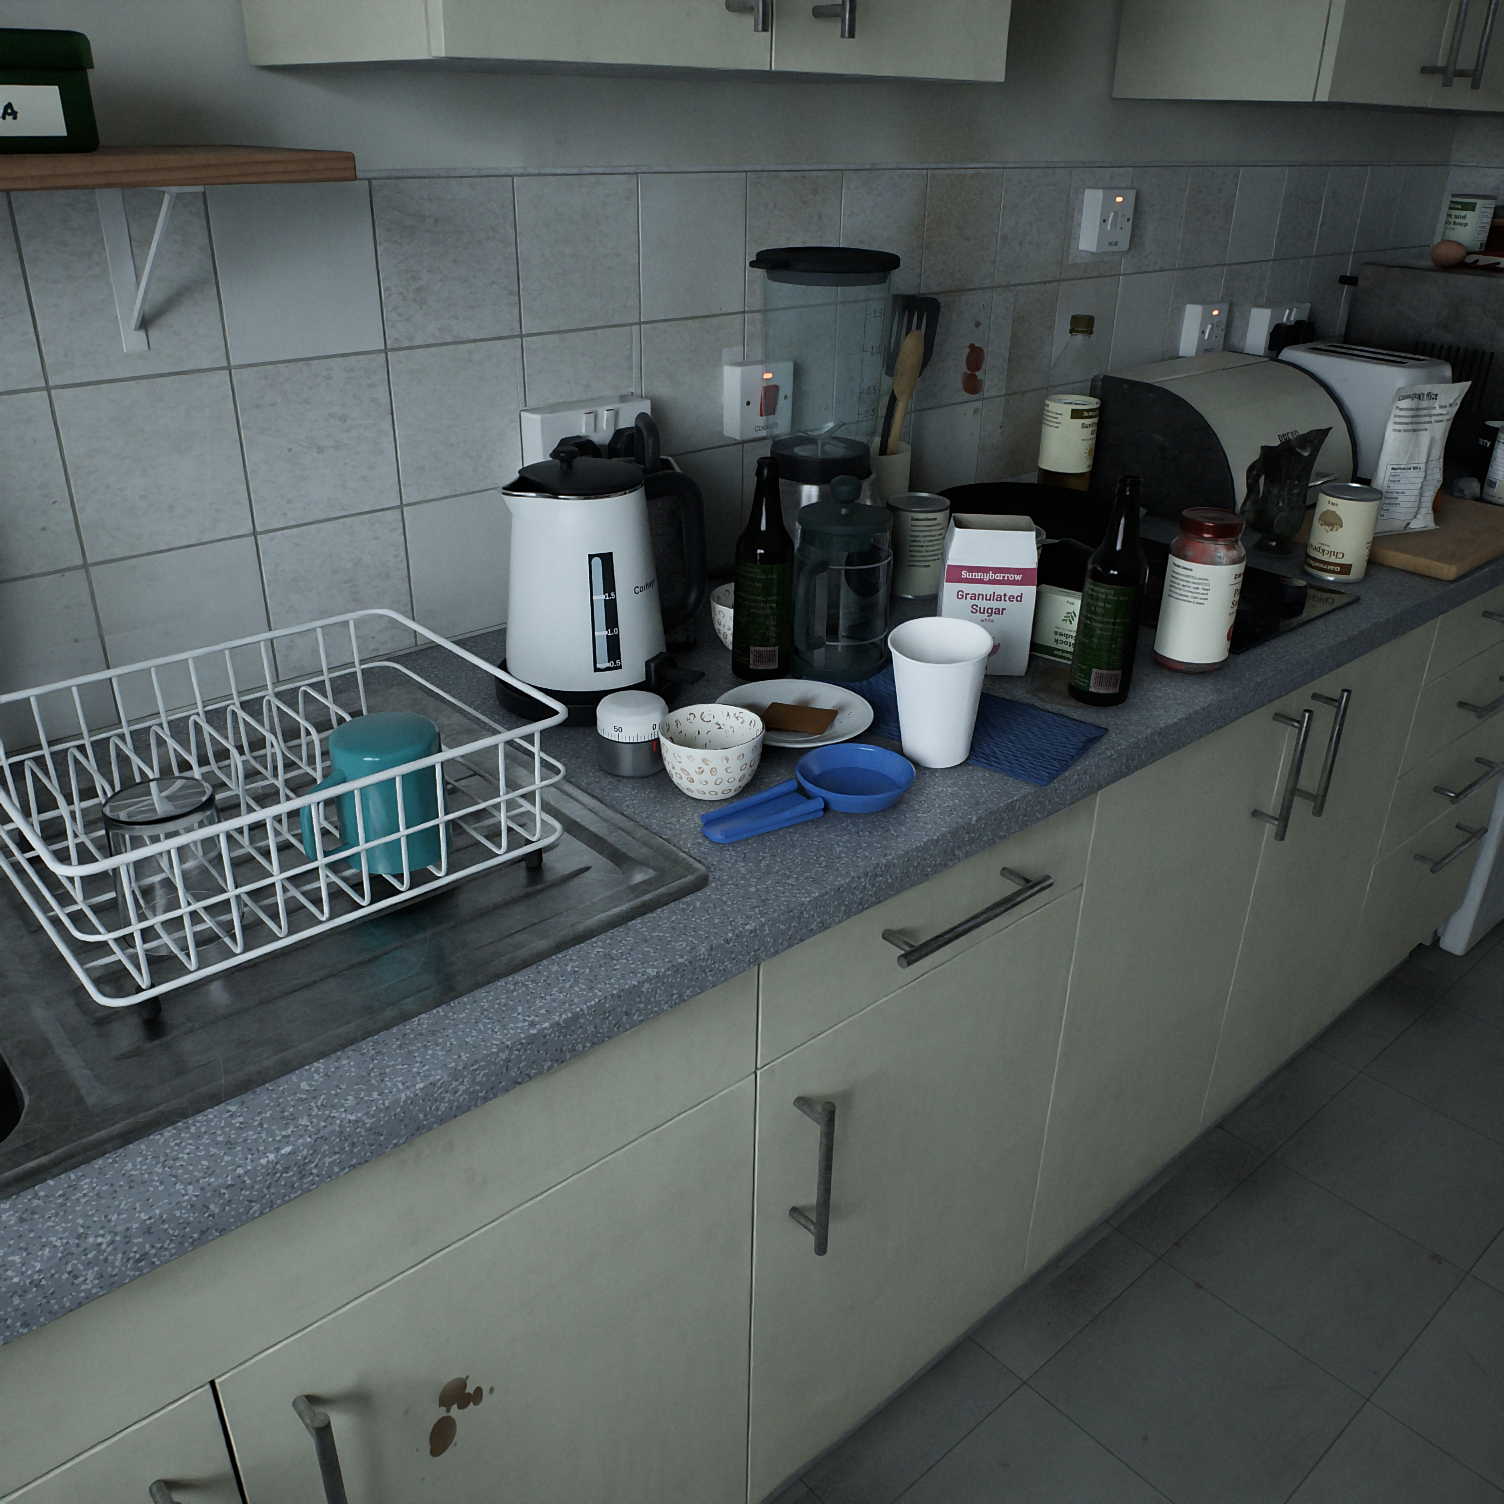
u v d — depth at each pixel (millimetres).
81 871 749
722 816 1055
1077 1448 1558
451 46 868
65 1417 732
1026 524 1339
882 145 1583
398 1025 821
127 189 1053
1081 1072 1496
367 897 897
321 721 1216
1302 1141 2038
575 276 1358
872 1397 1427
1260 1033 1867
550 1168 936
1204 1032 1715
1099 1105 1564
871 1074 1187
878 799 1062
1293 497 1698
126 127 1040
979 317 1803
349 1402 882
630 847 1020
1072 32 1736
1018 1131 1438
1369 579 1663
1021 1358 1672
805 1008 1080
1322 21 1588
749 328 1538
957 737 1140
